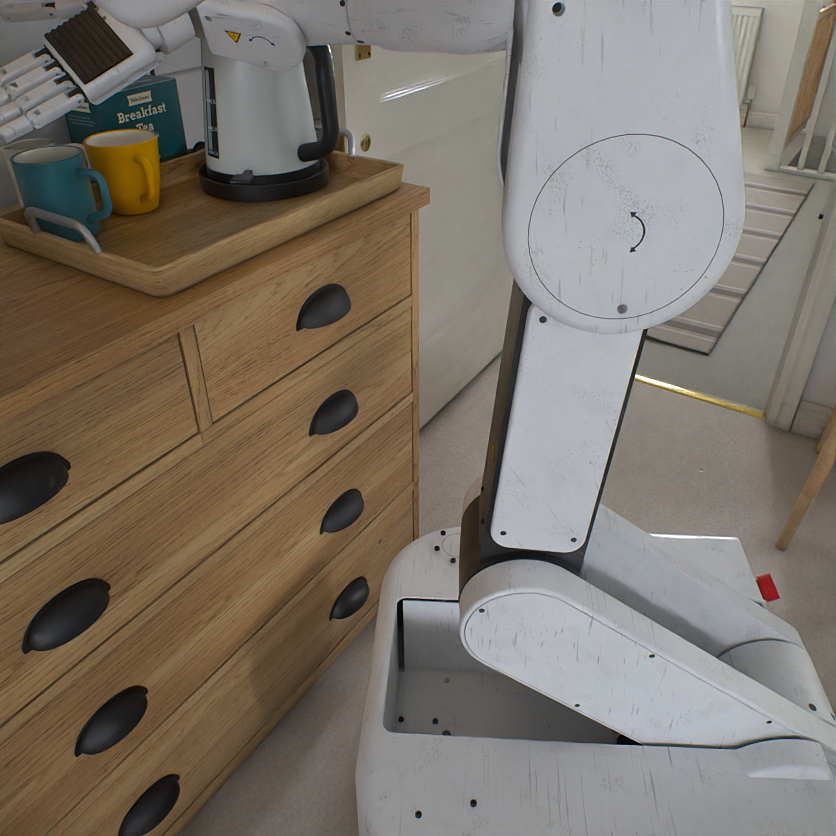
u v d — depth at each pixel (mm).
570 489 671
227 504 908
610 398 612
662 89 426
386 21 689
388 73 1368
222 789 1156
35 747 762
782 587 1504
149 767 939
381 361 1109
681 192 459
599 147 447
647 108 432
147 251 836
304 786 1161
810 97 4369
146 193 908
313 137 1000
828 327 1787
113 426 721
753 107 4710
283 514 1017
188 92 1212
